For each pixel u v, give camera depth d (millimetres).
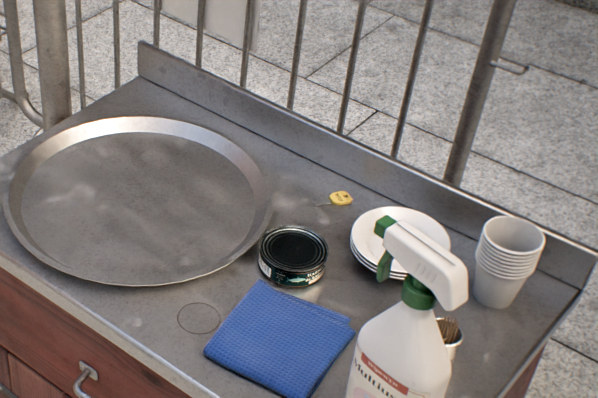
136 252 1228
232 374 1084
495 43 1574
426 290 869
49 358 1287
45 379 1334
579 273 1189
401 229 868
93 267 1206
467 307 1173
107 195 1313
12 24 2425
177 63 1468
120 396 1207
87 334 1183
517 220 1146
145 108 1475
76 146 1395
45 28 1427
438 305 1174
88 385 1251
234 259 1199
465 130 1688
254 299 1153
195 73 1453
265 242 1207
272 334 1115
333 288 1191
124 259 1218
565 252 1186
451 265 839
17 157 1375
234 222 1277
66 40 1459
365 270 1217
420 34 1662
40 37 1442
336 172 1366
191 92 1480
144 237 1250
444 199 1263
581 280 1192
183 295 1175
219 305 1164
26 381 1373
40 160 1362
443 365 910
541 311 1172
